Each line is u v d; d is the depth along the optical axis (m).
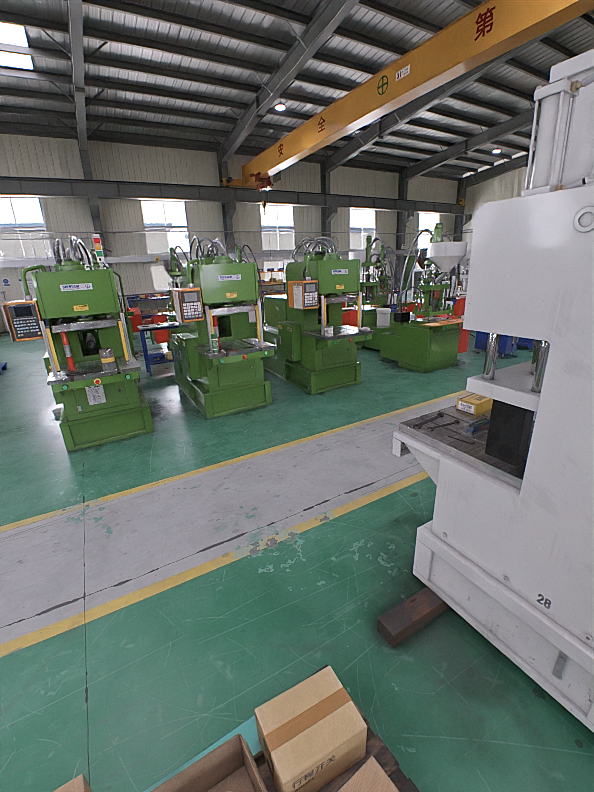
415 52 6.872
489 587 1.493
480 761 1.222
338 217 18.024
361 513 2.558
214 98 11.119
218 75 10.037
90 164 12.537
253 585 2.005
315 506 2.656
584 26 9.035
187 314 3.794
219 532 2.431
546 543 1.274
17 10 7.063
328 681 1.224
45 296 3.152
